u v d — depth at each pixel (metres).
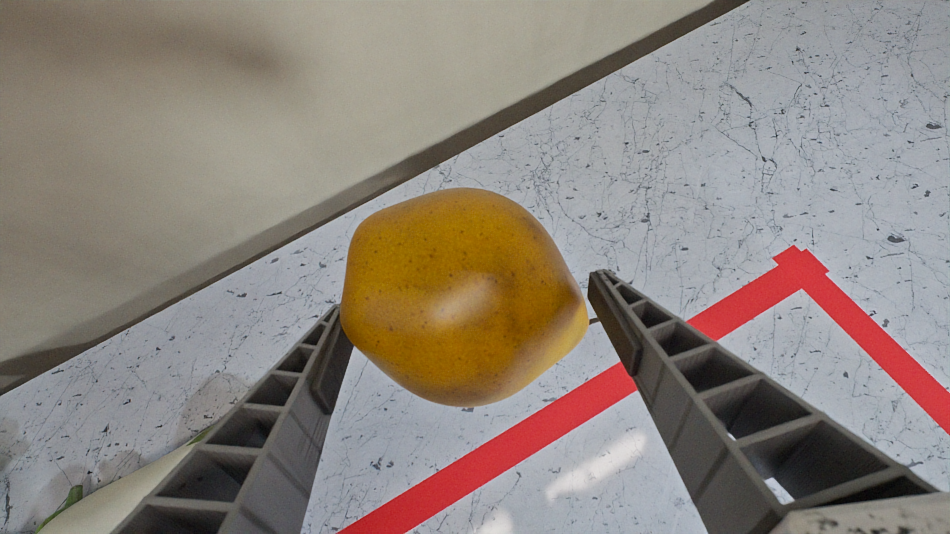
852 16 0.487
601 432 0.342
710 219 0.406
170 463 0.314
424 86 0.429
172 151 0.350
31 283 0.395
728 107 0.456
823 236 0.386
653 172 0.435
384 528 0.333
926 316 0.348
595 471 0.332
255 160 0.402
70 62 0.262
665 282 0.386
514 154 0.465
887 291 0.359
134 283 0.467
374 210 0.458
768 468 0.063
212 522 0.059
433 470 0.346
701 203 0.414
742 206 0.407
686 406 0.064
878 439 0.317
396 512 0.337
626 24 0.506
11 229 0.338
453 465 0.346
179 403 0.396
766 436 0.054
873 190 0.398
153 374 0.411
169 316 0.436
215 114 0.341
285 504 0.065
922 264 0.365
